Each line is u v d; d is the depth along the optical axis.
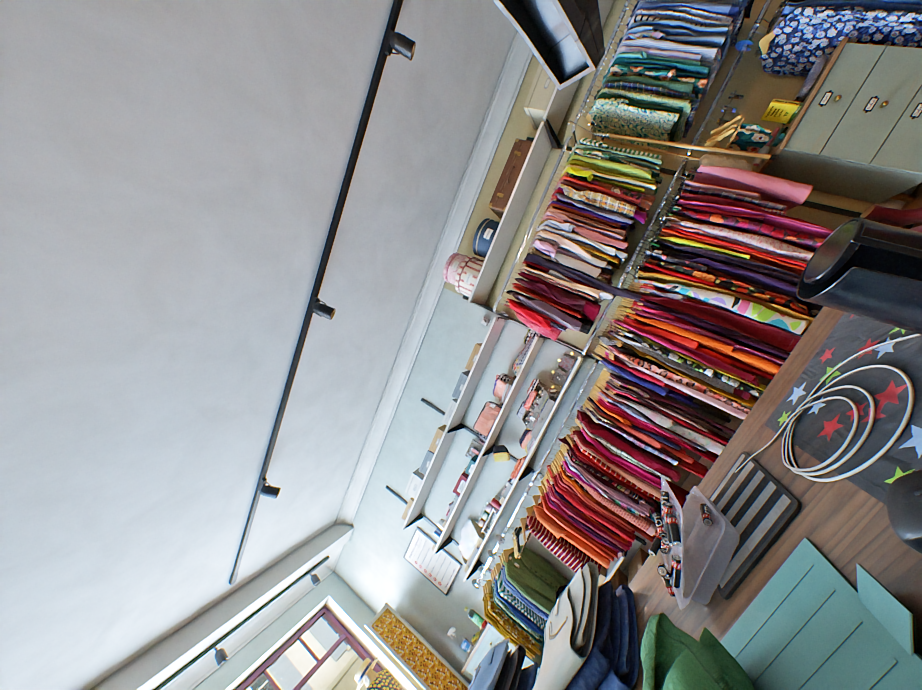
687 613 0.539
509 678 0.829
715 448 2.033
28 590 1.628
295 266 2.033
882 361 0.426
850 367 0.475
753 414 0.665
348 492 3.946
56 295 1.257
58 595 1.755
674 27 2.005
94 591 1.909
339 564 4.268
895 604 0.264
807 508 0.420
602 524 2.338
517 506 2.842
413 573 3.749
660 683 0.384
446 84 2.379
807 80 1.861
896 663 0.258
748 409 1.931
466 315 3.262
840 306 0.297
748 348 1.906
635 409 2.242
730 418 2.386
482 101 2.789
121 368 1.531
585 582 0.759
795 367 0.609
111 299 1.392
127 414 1.637
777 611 0.380
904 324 0.281
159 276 1.492
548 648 0.723
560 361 2.860
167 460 1.915
